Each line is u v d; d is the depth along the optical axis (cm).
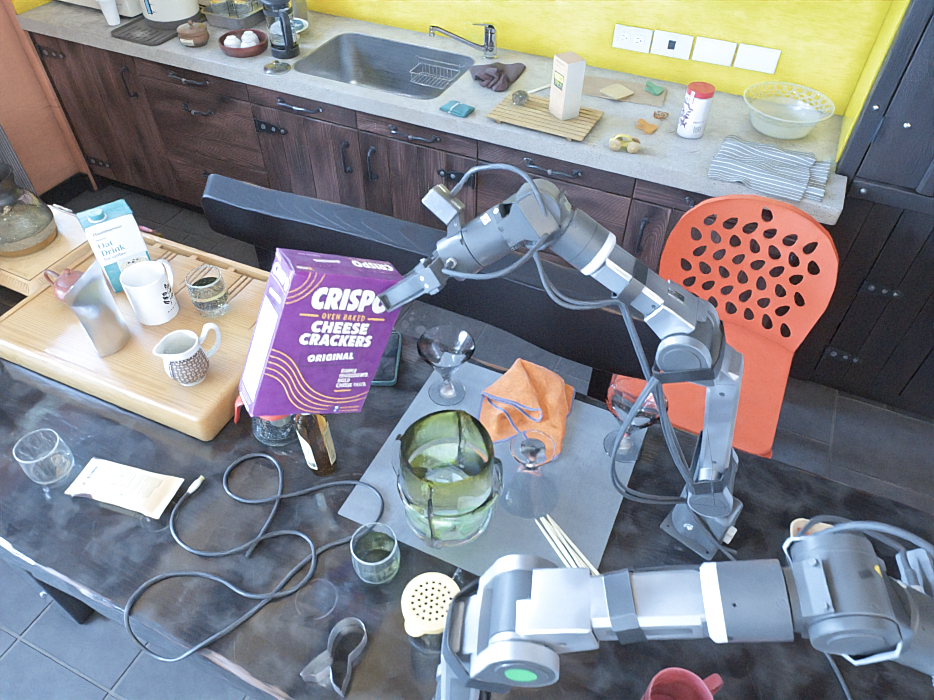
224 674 98.4
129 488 111.3
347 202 245.8
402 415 125.8
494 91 213.3
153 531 108.8
